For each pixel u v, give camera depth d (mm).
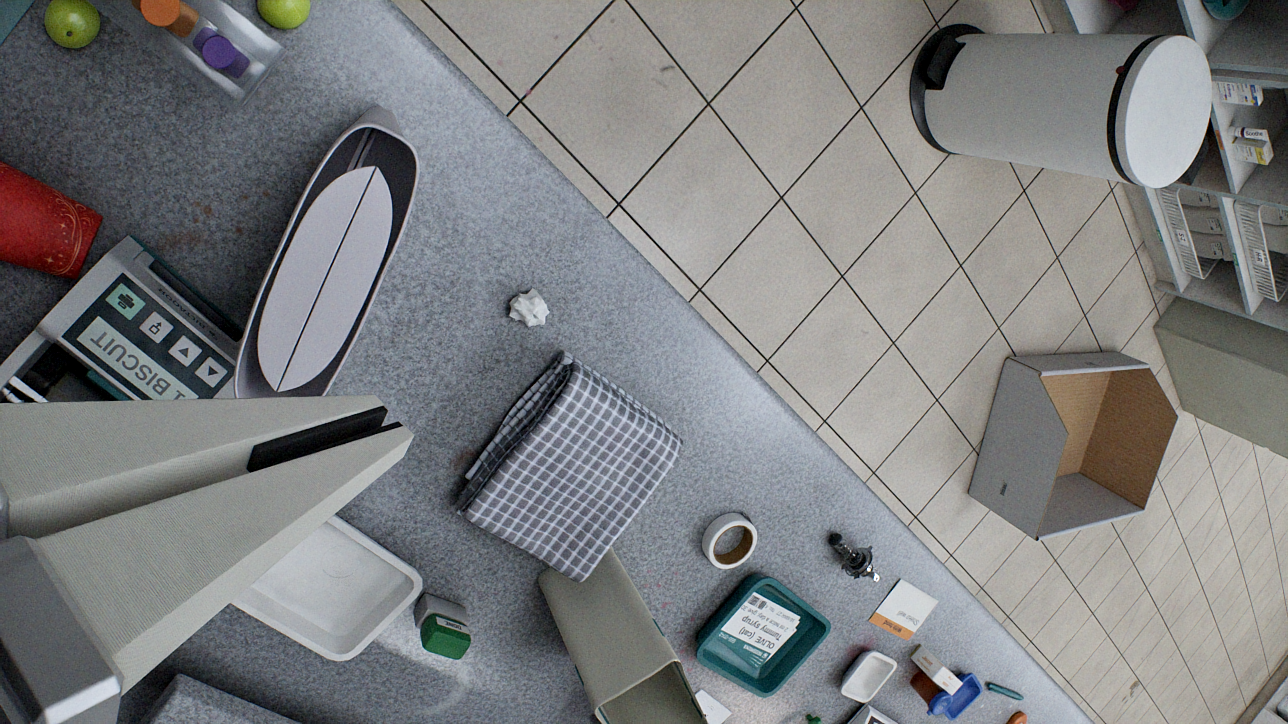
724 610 871
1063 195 2166
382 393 623
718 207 1702
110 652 84
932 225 1989
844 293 1945
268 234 544
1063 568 2929
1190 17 1527
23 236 426
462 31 1351
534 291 636
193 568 100
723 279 1776
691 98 1583
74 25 419
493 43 1381
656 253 1678
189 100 490
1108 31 1873
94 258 497
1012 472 2290
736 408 787
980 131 1691
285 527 116
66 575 88
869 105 1773
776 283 1843
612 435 652
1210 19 1558
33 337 425
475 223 606
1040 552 2805
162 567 98
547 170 616
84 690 77
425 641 661
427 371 633
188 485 120
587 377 634
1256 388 2363
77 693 76
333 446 139
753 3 1563
